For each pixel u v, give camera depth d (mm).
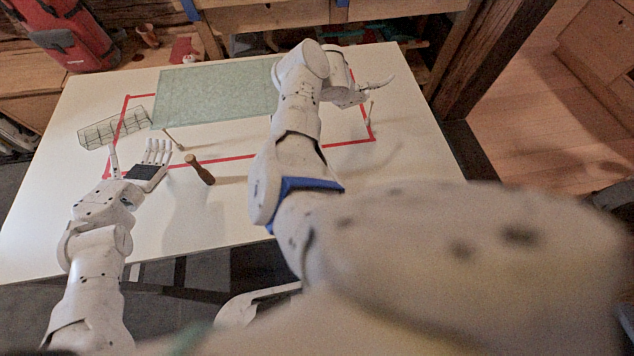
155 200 723
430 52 1821
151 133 838
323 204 152
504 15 1187
